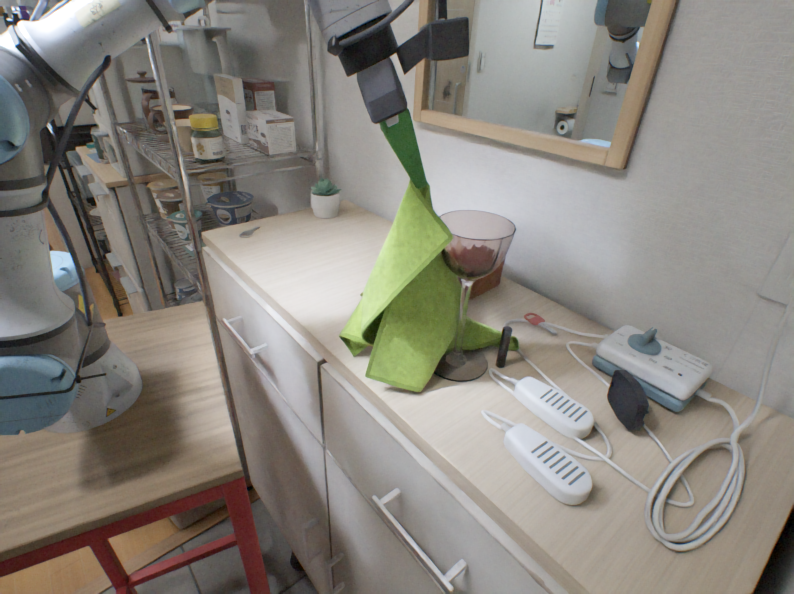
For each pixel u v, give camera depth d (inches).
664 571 13.91
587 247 25.42
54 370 15.78
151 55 30.93
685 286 21.99
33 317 15.29
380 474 21.80
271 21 44.27
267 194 58.41
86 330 19.43
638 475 16.93
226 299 34.22
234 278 31.14
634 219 22.90
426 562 17.78
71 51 15.22
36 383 15.59
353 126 39.14
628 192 22.71
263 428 37.99
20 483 19.44
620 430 18.84
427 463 18.38
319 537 34.78
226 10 51.09
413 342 19.80
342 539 30.14
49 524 17.92
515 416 19.33
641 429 18.92
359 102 37.43
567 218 25.83
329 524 31.66
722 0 17.61
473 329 23.98
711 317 21.52
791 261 18.28
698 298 21.70
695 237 20.97
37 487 19.31
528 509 15.57
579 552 14.34
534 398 19.17
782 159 17.70
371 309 19.26
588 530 14.98
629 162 22.22
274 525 53.20
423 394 20.31
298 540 41.10
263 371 32.44
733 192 19.29
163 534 51.84
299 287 28.23
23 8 69.79
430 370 20.31
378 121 13.97
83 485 19.46
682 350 21.16
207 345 28.15
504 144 27.59
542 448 16.81
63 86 15.28
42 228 14.94
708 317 21.62
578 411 18.52
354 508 26.28
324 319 25.25
